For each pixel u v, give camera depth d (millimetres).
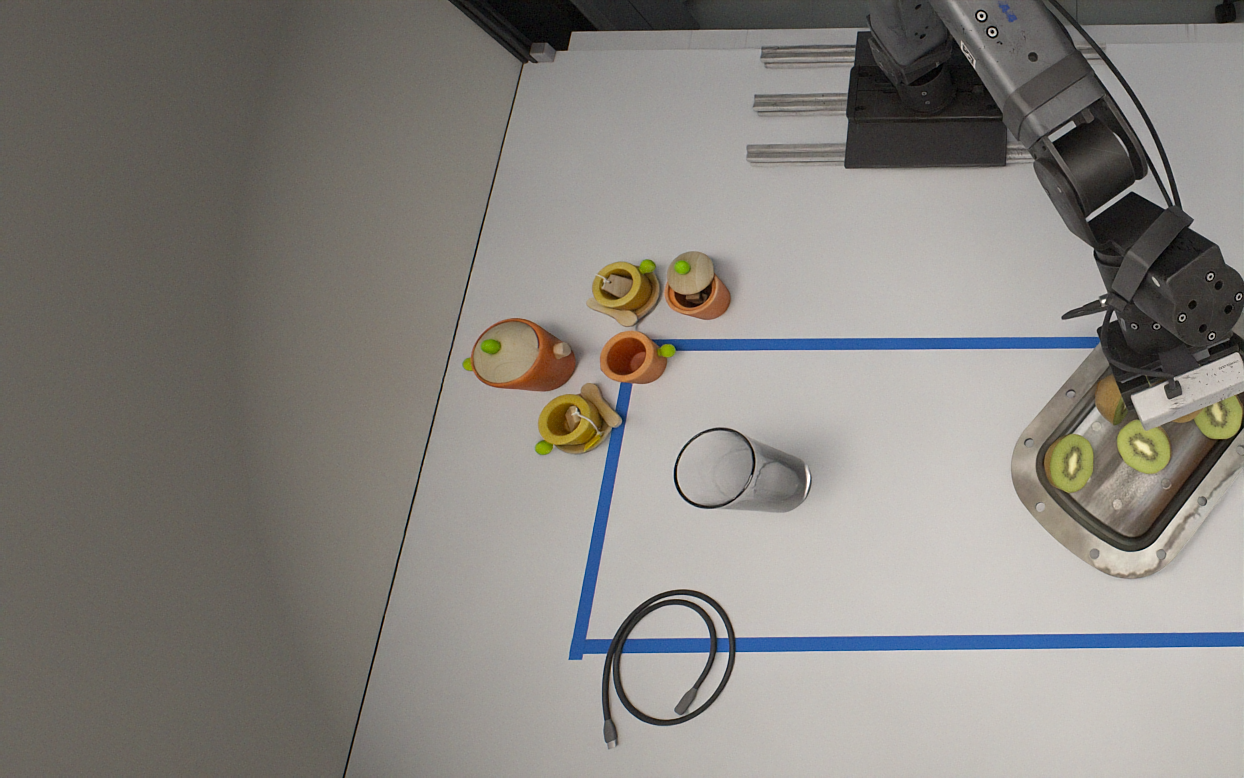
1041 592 779
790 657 760
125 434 570
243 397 649
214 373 628
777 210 906
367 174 761
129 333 573
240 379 646
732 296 874
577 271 883
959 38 512
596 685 752
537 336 788
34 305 523
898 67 774
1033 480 778
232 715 637
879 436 826
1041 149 522
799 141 934
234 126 645
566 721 743
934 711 746
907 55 752
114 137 566
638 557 788
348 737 733
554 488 809
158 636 588
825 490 809
